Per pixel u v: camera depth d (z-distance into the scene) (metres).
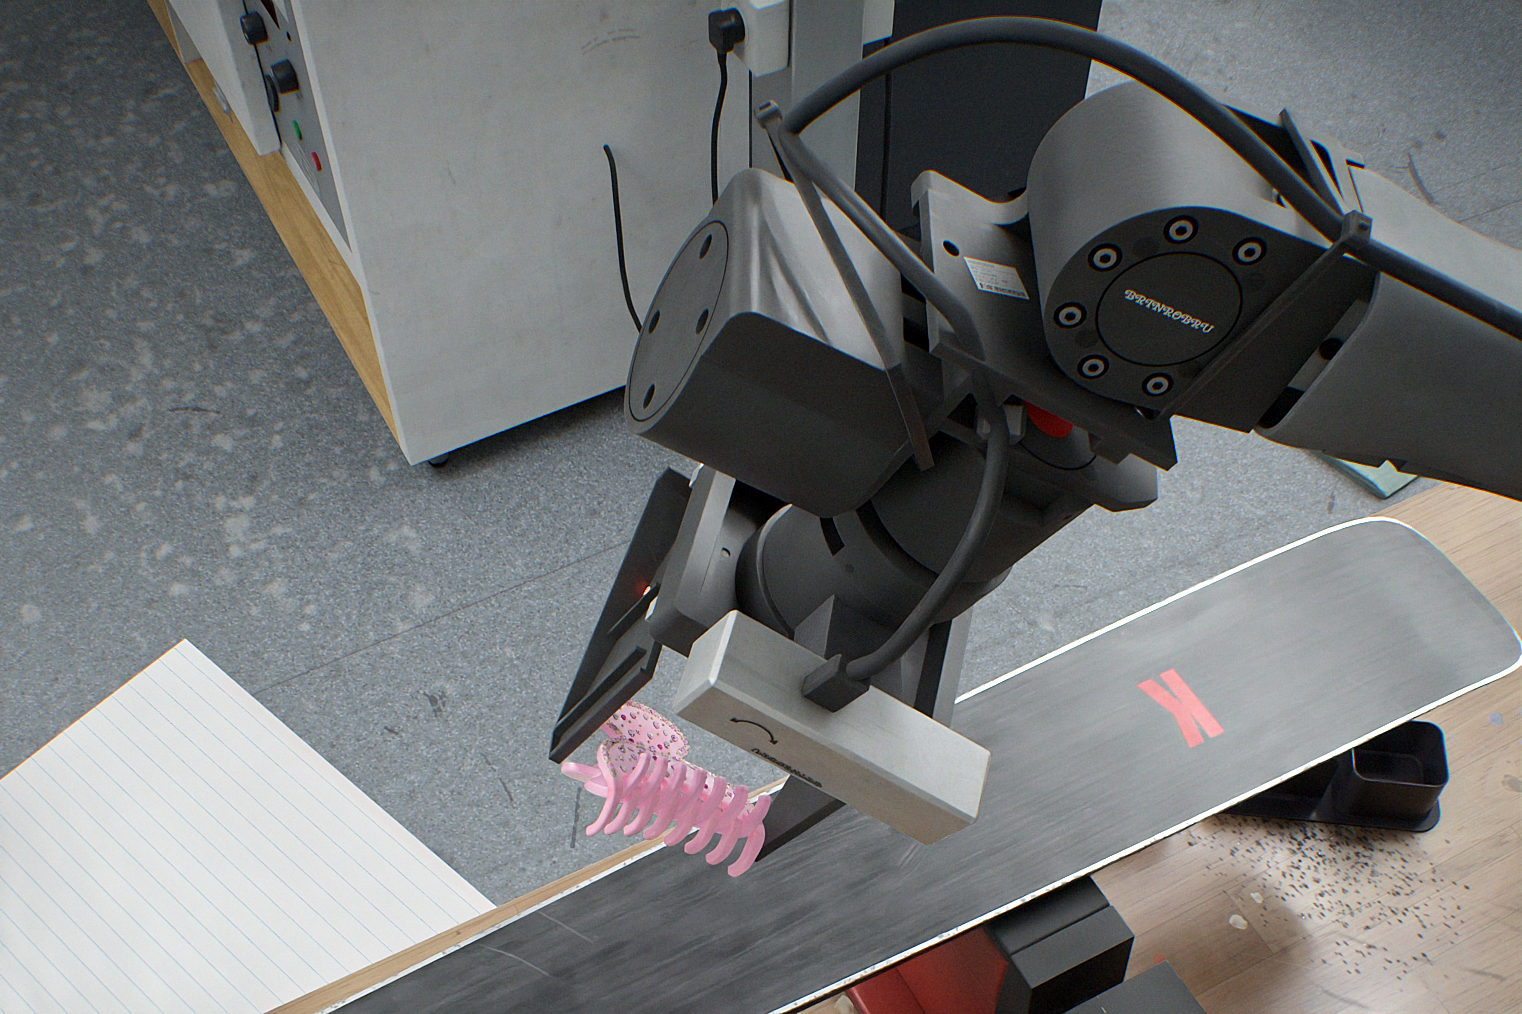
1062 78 2.280
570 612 2.076
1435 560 0.738
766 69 1.713
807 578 0.476
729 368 0.383
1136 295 0.370
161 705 1.995
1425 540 0.746
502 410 2.127
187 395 2.282
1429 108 2.644
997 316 0.392
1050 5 2.160
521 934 0.629
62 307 2.384
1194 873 0.838
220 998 1.790
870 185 2.271
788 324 0.372
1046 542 2.137
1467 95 2.667
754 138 1.884
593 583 2.100
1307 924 0.823
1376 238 0.369
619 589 0.543
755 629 0.436
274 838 1.897
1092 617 2.073
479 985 0.618
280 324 2.357
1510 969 0.810
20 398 2.284
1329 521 2.160
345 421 2.252
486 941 0.628
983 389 0.385
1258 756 0.670
